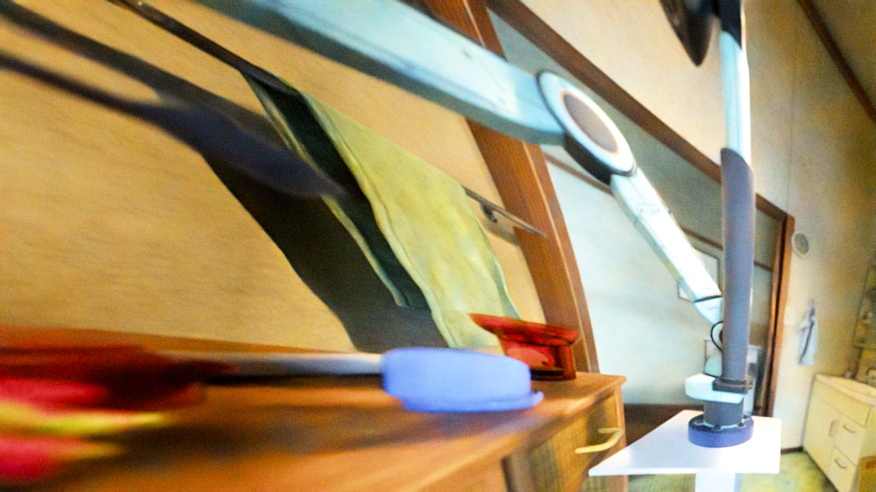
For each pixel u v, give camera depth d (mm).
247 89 502
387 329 566
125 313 409
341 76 592
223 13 255
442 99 290
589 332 1026
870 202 1471
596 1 840
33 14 413
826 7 1075
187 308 432
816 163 1236
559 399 386
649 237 390
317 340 502
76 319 393
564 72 1503
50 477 208
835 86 1195
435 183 555
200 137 222
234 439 244
